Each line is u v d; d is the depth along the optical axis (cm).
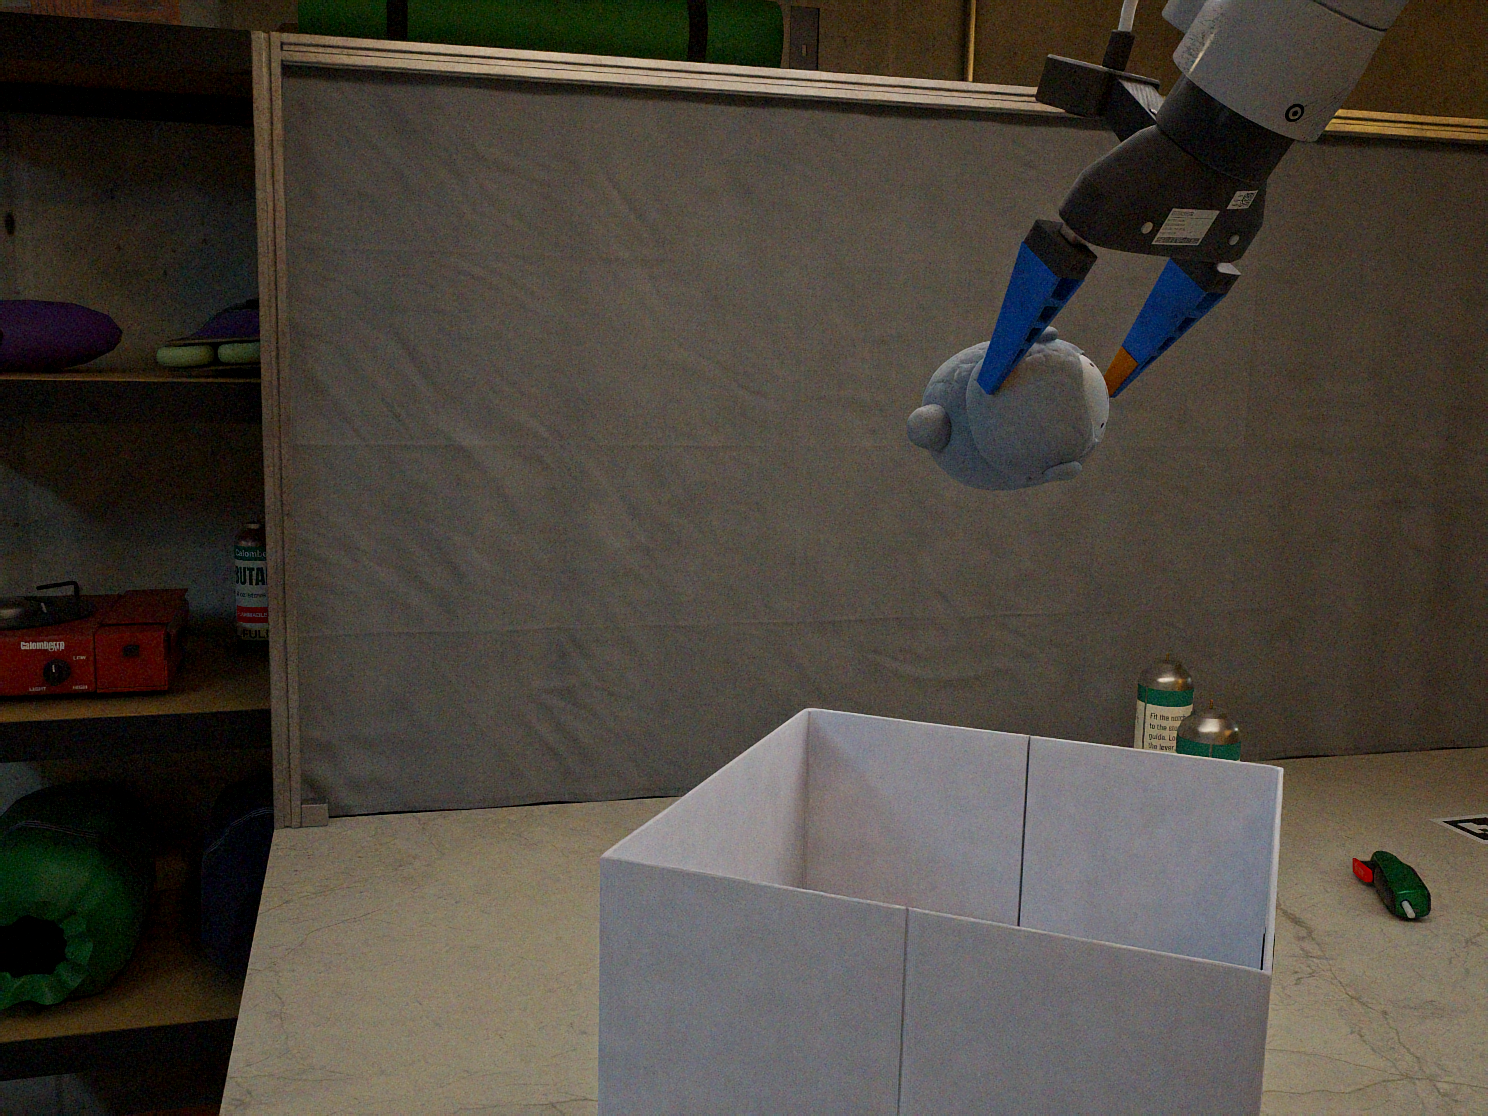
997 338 69.2
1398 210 192.4
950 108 172.9
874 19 229.3
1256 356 190.1
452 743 171.0
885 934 66.2
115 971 182.9
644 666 175.8
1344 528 198.2
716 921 69.3
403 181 159.8
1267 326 189.9
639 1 180.1
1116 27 241.3
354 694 167.5
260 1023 118.5
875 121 172.6
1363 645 201.6
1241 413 191.0
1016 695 189.7
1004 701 189.6
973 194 176.6
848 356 176.1
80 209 201.2
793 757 98.0
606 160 164.9
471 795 172.4
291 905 142.7
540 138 163.1
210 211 206.0
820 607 179.9
